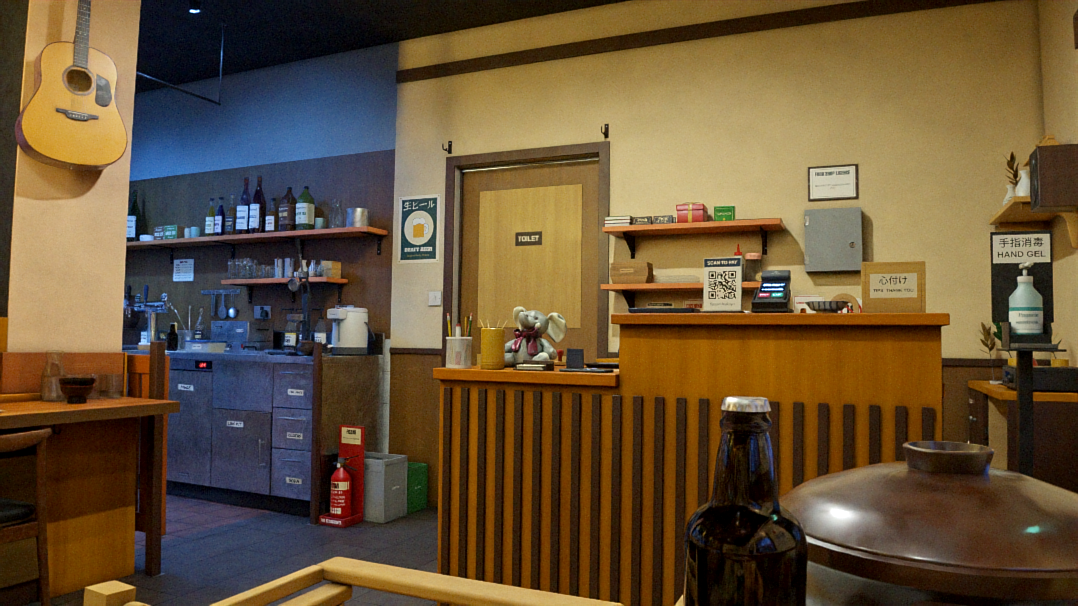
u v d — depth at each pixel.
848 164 3.554
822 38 3.638
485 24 4.404
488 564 2.237
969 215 3.337
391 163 4.645
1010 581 0.383
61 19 2.939
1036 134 3.238
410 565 3.250
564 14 4.215
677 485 2.007
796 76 3.681
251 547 3.458
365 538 3.674
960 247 3.346
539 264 4.283
